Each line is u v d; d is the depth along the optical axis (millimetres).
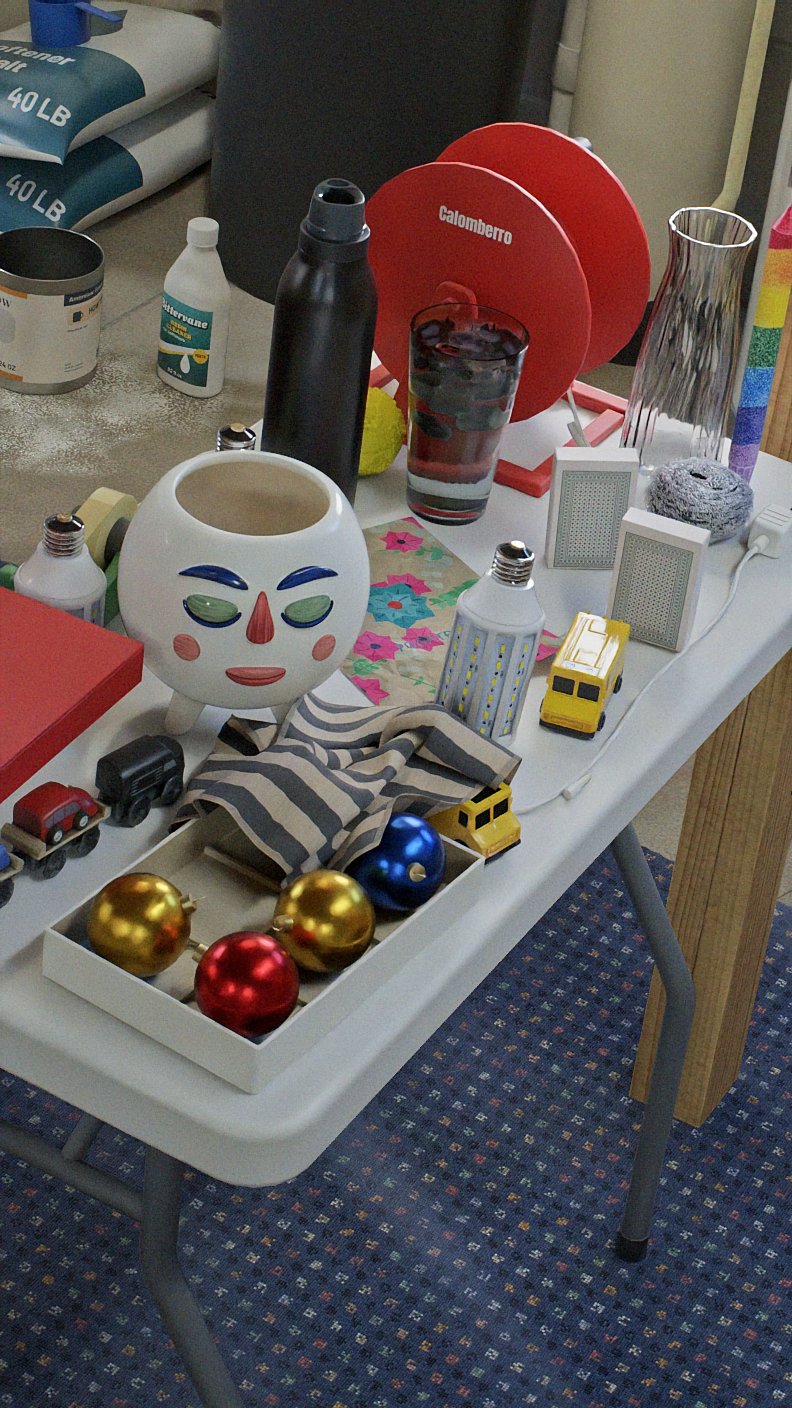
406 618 2060
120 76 4067
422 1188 2611
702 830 2598
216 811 1790
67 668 1776
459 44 3855
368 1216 2570
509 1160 2660
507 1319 2489
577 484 2118
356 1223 2560
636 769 1951
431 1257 2539
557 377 2219
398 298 2258
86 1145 1882
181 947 1671
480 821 1823
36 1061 1647
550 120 4195
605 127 3906
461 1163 2646
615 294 2290
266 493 1938
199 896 1759
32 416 3675
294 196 3942
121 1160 2580
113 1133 2607
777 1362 2494
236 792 1762
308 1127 1616
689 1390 2451
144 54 4138
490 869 1832
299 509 1940
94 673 1776
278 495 1938
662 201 3929
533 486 2229
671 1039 2449
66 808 1746
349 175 3911
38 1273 2447
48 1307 2416
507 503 2220
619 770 1945
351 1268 2512
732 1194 2666
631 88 3862
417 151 3912
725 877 2607
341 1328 2450
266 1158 1607
